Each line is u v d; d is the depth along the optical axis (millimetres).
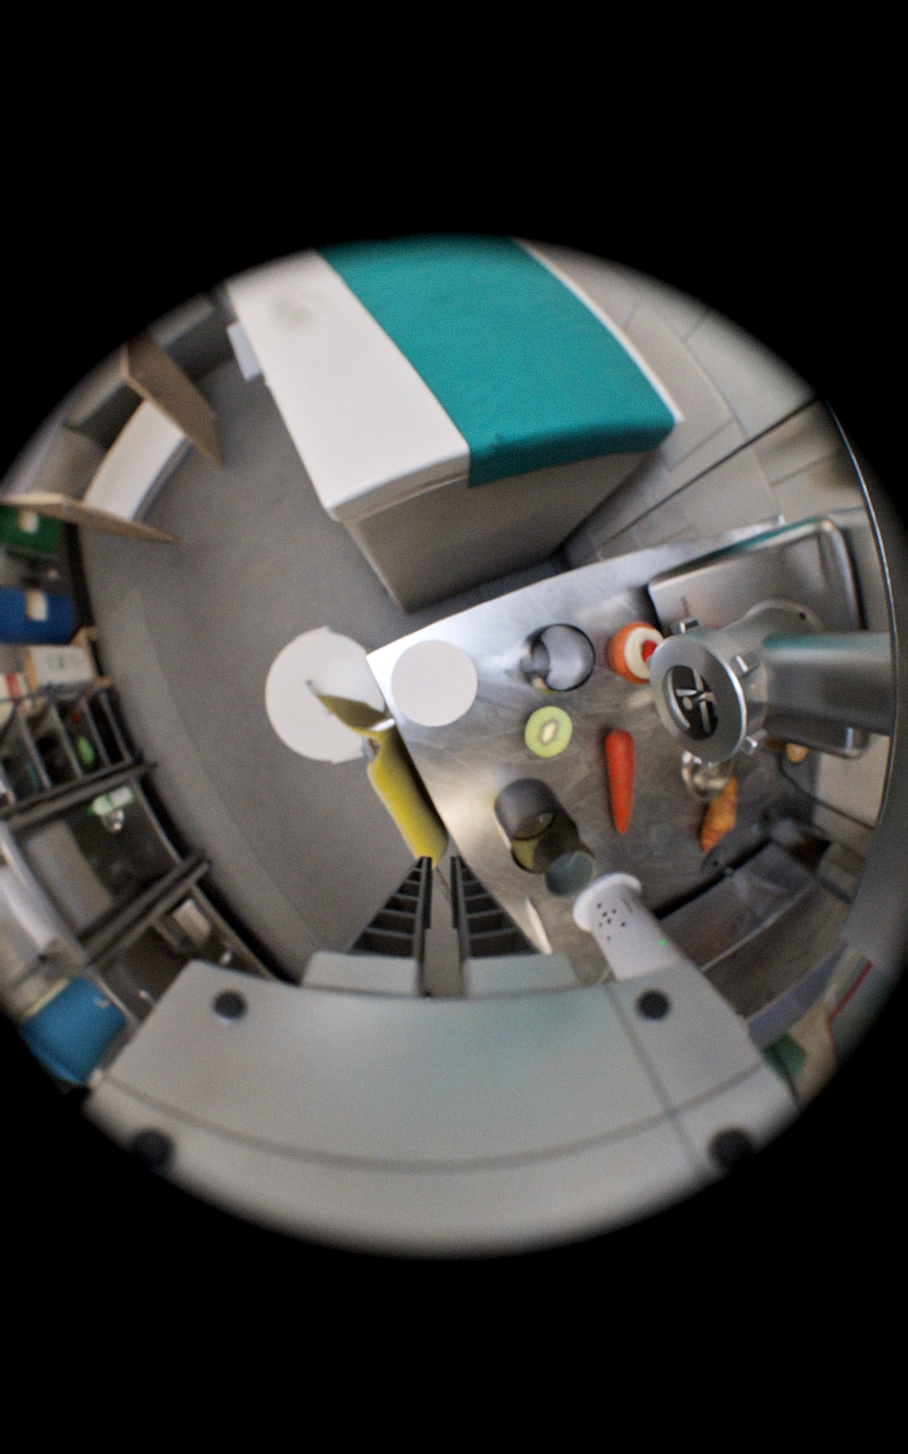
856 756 118
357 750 852
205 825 1351
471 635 353
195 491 949
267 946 1553
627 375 233
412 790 433
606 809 406
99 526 678
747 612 177
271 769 1277
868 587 81
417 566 651
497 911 84
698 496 375
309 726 776
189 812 1335
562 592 339
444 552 627
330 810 1321
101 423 579
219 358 675
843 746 126
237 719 1223
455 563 732
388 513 379
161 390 410
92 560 979
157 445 749
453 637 353
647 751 386
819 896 265
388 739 398
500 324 216
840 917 212
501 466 334
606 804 404
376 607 1126
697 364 185
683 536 472
